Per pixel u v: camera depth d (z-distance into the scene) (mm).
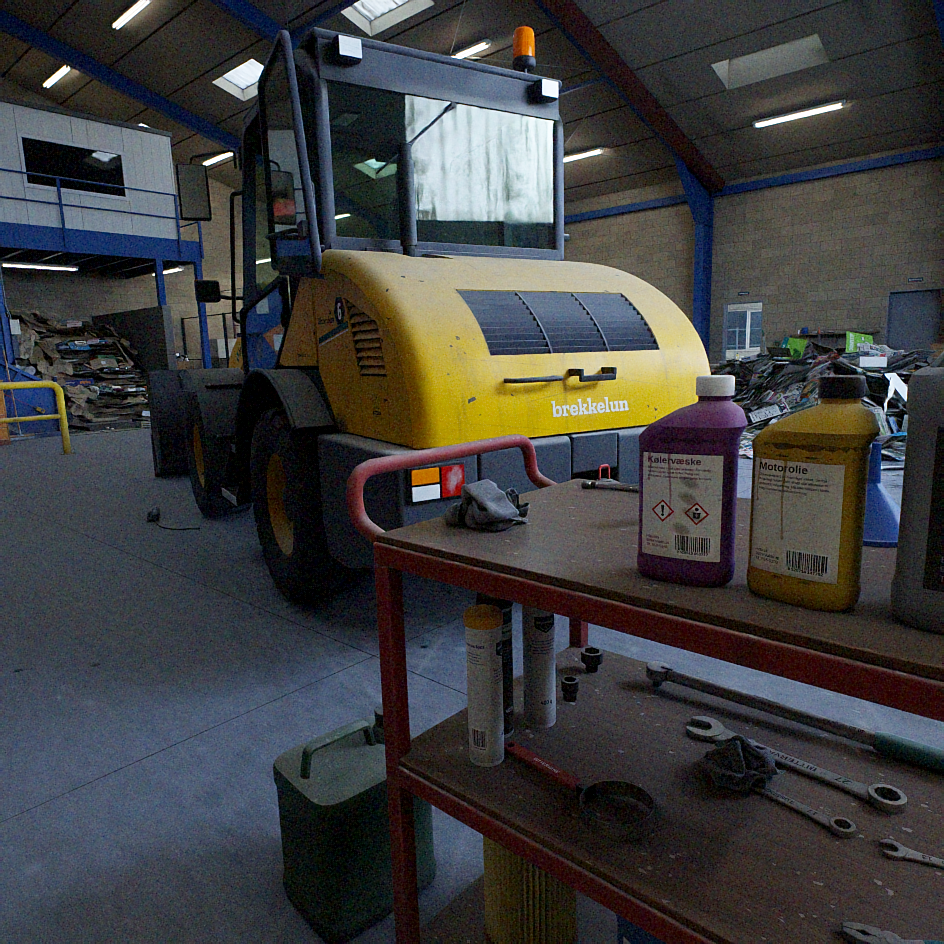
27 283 16926
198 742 2108
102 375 14370
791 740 1063
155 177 15149
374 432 2469
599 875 814
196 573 3785
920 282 13172
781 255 14758
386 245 2993
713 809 911
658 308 2845
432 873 1505
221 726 2196
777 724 1109
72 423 13408
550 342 2459
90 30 13739
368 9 12278
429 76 2993
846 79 11403
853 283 13930
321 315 2802
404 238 2893
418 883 1475
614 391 2550
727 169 14781
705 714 1146
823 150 13526
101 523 5040
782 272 14797
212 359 19018
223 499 4857
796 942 705
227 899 1491
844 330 14168
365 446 2333
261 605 3263
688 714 1147
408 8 11866
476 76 3107
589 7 10687
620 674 1295
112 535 4679
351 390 2614
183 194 3893
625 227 17073
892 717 2127
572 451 2449
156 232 15279
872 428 623
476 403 2247
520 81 3226
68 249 13888
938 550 592
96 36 13913
